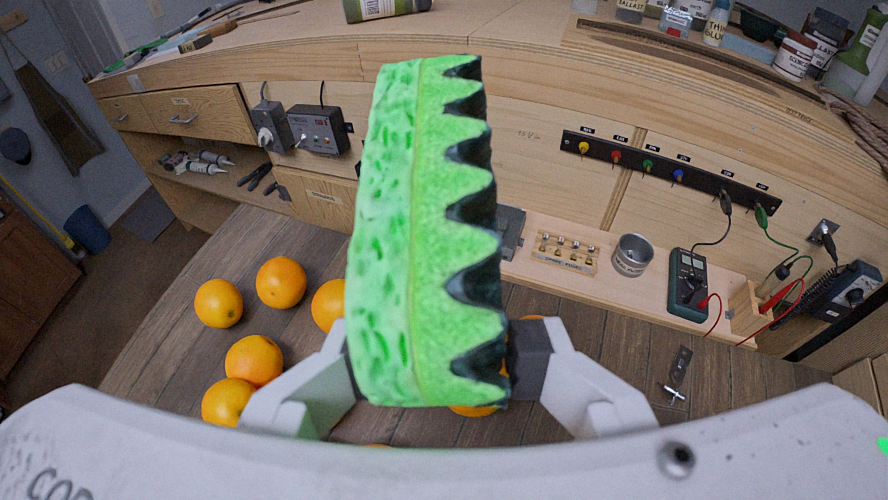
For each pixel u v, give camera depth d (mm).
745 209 407
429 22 468
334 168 732
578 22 405
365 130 610
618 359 342
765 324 377
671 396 289
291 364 355
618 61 352
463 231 64
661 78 342
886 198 254
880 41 293
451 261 62
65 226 1444
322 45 489
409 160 73
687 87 333
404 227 66
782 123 294
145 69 691
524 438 299
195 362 353
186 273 446
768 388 291
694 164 404
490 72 436
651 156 422
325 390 74
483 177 68
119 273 1534
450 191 68
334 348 79
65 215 1468
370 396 66
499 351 82
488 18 476
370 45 464
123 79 772
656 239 533
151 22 1079
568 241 540
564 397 76
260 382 300
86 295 1432
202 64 609
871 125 298
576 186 528
